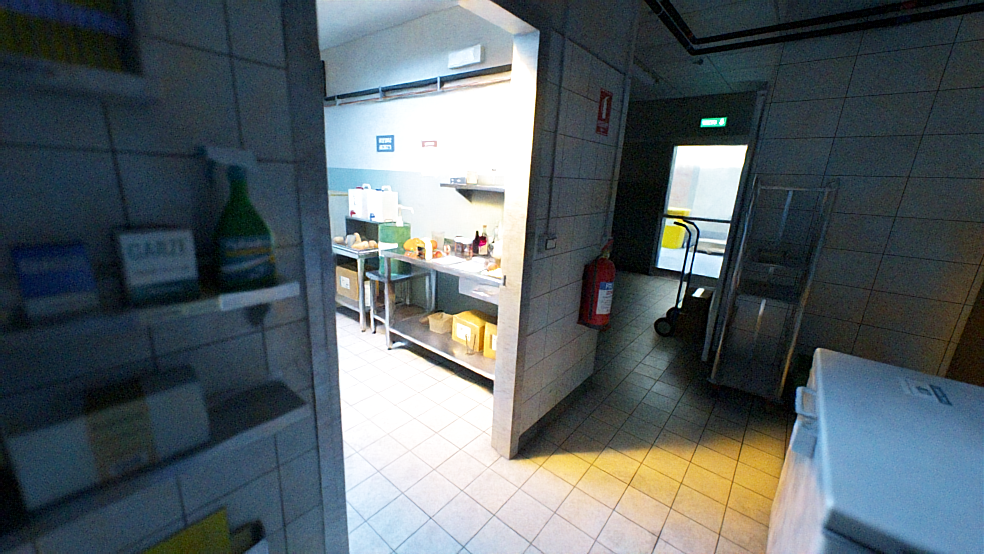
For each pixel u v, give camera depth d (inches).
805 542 35.60
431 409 95.69
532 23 57.52
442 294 138.62
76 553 28.85
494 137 111.84
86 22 21.68
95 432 24.51
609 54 79.15
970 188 88.62
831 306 107.40
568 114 71.02
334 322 41.47
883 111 95.14
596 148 82.87
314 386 41.06
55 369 26.02
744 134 202.47
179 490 33.30
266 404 34.36
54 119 23.86
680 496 72.92
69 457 23.92
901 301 98.58
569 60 67.61
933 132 90.70
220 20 29.07
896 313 99.51
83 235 25.76
